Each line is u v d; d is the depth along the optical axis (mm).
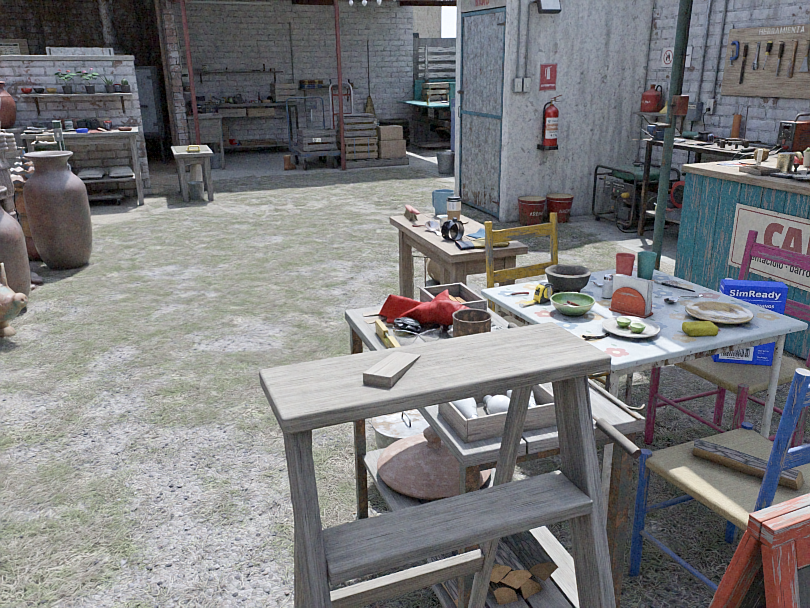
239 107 11855
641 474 2112
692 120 6407
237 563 2318
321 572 815
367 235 6547
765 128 5763
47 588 2233
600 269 5390
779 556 1002
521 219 6840
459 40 7460
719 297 2524
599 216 6989
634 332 2199
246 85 12459
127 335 4247
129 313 4625
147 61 11834
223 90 12355
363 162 10651
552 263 3297
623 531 1696
